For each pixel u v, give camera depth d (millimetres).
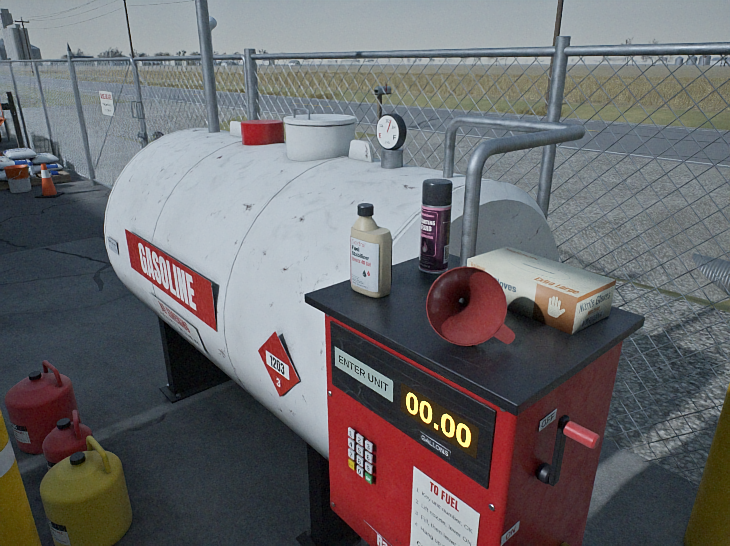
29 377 2569
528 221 1799
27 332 3778
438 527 966
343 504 1220
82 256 5268
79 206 7114
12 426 2570
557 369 803
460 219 1544
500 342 881
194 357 3055
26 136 11398
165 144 2788
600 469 2500
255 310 1755
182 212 2239
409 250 1462
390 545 1106
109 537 2074
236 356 1920
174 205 2308
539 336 900
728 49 1838
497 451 811
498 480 824
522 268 1004
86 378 3226
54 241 5713
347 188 1767
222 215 2038
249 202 1978
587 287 919
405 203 1578
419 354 847
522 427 796
